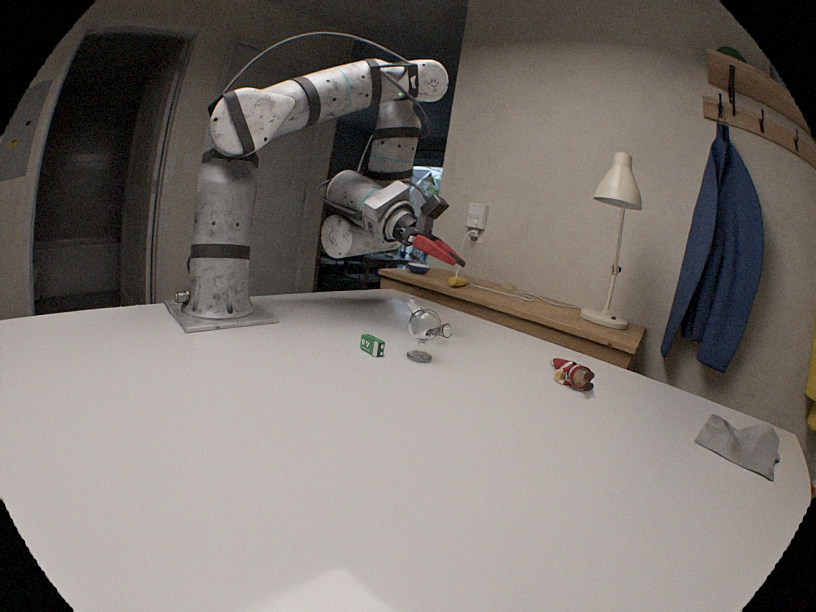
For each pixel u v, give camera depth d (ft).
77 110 8.259
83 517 0.583
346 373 1.844
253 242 7.900
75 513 0.577
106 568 0.482
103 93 8.909
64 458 0.735
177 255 6.565
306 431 1.293
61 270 8.515
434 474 1.173
